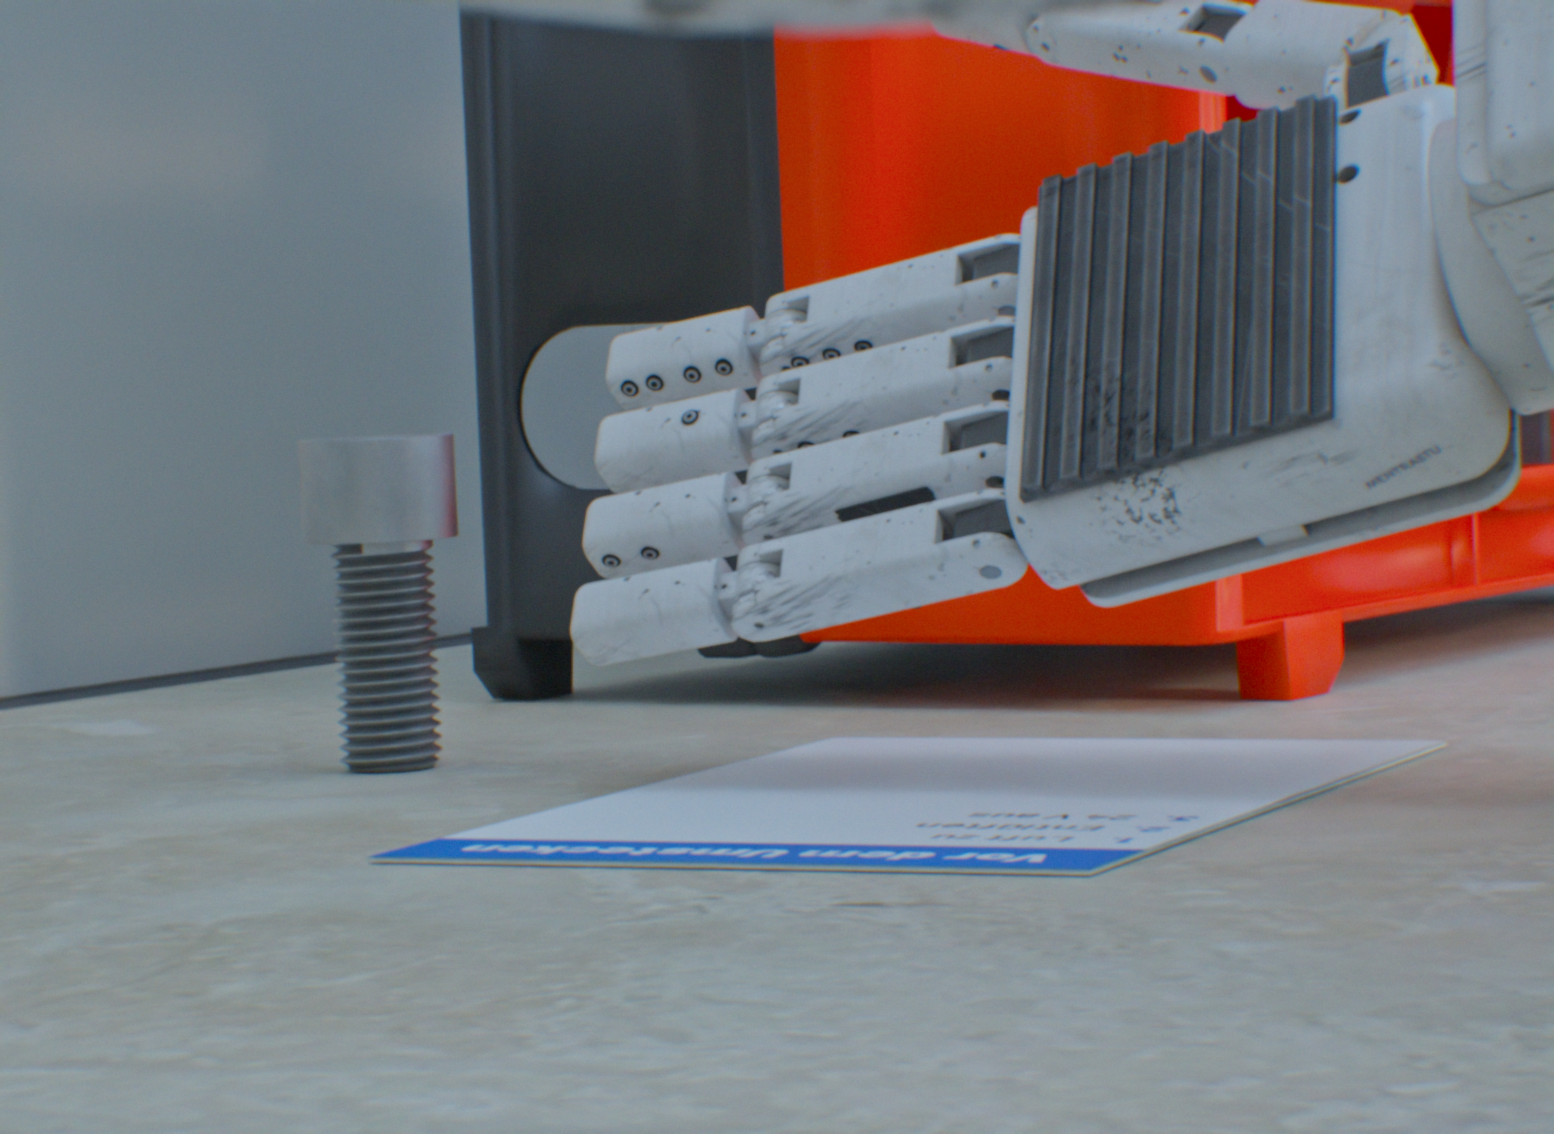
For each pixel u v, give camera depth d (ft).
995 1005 1.772
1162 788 2.484
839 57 3.056
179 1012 1.849
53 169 3.585
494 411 3.244
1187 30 2.695
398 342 3.947
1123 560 2.464
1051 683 3.234
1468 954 1.857
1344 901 2.029
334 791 2.697
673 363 2.691
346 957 1.986
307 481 2.780
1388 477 2.386
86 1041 1.785
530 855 2.299
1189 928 1.963
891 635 3.065
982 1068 1.629
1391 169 2.460
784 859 2.236
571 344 4.160
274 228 3.809
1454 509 2.408
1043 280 2.534
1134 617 2.956
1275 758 2.617
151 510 3.679
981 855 2.218
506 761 2.834
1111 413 2.442
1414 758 2.624
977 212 3.002
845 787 2.557
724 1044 1.706
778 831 2.356
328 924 2.098
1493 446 2.376
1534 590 4.028
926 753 2.730
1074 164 2.958
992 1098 1.567
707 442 2.641
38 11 3.573
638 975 1.893
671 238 3.145
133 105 3.664
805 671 3.433
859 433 2.613
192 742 3.063
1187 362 2.435
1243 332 2.434
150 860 2.387
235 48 3.769
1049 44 2.782
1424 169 2.448
